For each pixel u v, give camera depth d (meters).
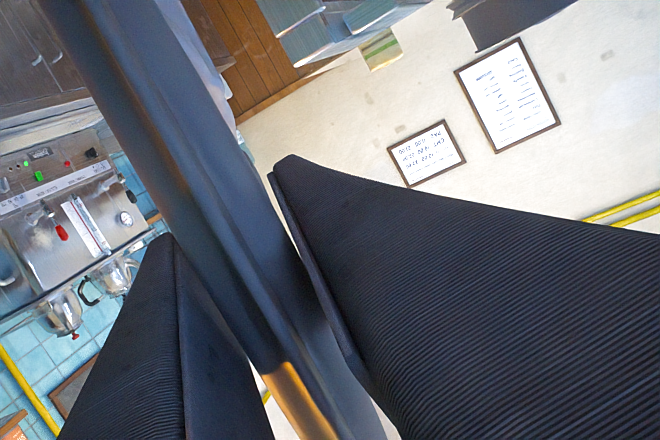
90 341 2.211
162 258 0.071
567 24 2.587
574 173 2.794
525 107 2.757
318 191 0.065
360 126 3.052
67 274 1.754
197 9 2.589
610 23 2.532
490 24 0.823
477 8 0.826
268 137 3.239
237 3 3.034
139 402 0.051
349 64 2.959
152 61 0.060
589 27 2.563
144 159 0.060
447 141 2.929
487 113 2.822
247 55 3.114
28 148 1.814
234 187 0.061
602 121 2.677
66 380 2.042
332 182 0.065
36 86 1.633
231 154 0.062
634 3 2.477
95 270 2.020
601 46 2.574
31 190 1.761
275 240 0.064
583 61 2.617
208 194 0.051
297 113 3.137
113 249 1.951
